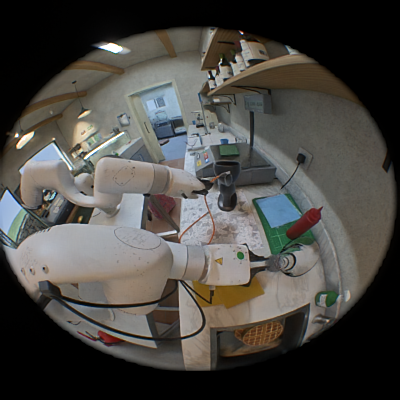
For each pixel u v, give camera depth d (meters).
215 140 1.035
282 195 0.490
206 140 1.070
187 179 0.276
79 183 0.377
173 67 0.923
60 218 0.595
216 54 0.208
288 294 0.204
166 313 0.713
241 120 0.866
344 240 0.160
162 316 0.681
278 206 0.455
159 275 0.075
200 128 1.659
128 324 0.168
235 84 0.292
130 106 1.560
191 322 0.202
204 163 0.659
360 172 0.096
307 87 0.096
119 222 0.543
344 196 0.178
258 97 0.318
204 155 0.715
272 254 0.332
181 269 0.153
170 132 4.390
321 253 0.250
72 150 2.049
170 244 0.183
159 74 1.038
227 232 0.432
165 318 0.661
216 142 0.991
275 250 0.336
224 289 0.279
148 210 1.685
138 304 0.059
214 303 0.250
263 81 0.184
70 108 1.006
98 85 0.846
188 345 0.109
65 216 0.655
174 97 3.474
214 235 0.434
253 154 0.564
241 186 0.590
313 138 0.250
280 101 0.302
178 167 2.536
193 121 1.921
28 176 0.080
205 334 0.154
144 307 0.073
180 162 2.690
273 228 0.397
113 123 1.804
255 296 0.226
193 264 0.161
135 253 0.071
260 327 0.166
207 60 0.310
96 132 1.899
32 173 0.088
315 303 0.115
